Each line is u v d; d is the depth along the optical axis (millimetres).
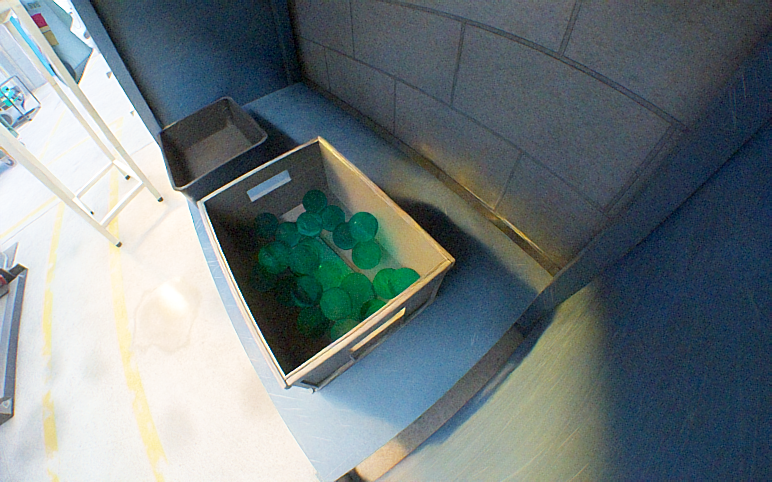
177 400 568
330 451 382
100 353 615
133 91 692
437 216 663
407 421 411
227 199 515
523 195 562
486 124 542
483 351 478
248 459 503
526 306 525
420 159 808
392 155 794
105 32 522
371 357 478
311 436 395
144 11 585
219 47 836
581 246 492
